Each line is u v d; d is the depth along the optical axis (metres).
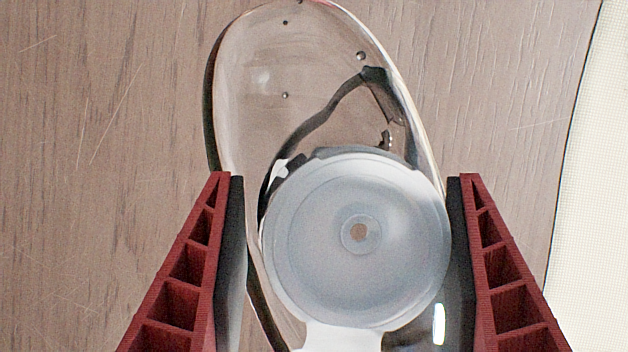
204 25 0.592
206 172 0.616
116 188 0.620
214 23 0.592
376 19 0.589
